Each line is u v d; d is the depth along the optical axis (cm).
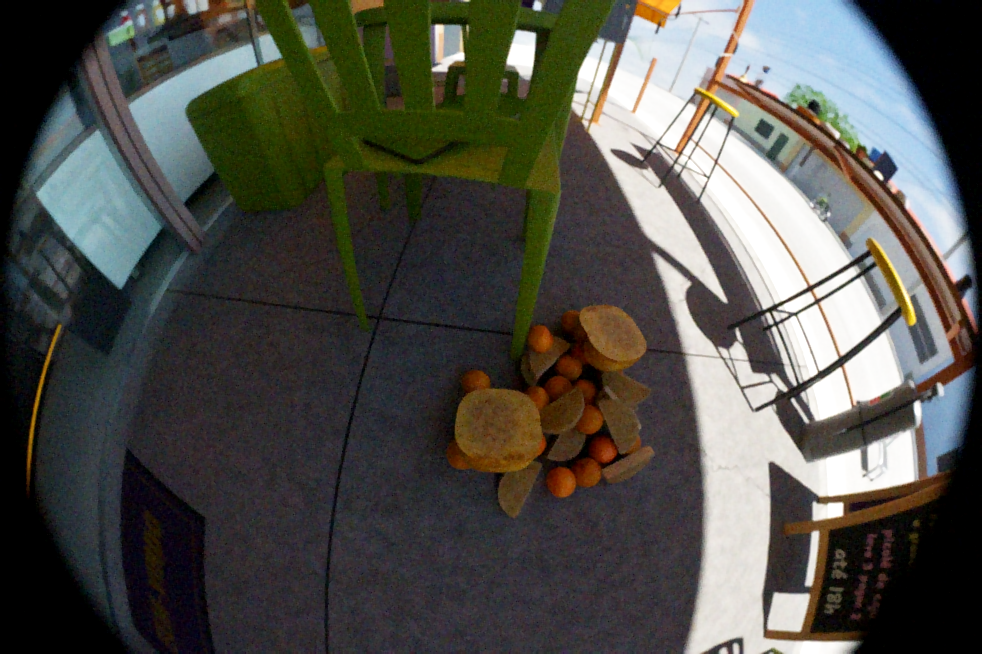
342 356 62.0
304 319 65.8
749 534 42.2
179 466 36.9
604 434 58.9
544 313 74.9
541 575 41.3
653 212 115.2
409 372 62.2
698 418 62.4
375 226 86.8
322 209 90.4
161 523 24.7
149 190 38.7
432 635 31.6
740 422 62.2
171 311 59.2
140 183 34.4
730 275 100.5
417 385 60.8
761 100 73.7
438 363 64.2
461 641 31.3
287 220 86.2
